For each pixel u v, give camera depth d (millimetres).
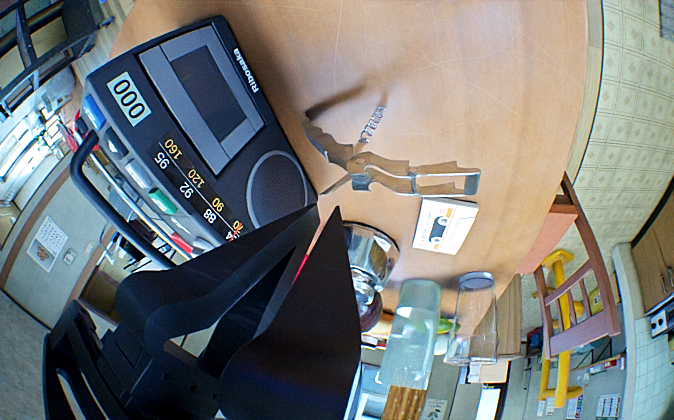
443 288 403
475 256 296
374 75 165
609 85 361
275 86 198
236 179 179
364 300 325
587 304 336
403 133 197
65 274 1179
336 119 208
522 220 216
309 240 91
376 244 303
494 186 201
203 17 150
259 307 71
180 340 2461
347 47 153
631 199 556
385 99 178
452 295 417
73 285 1249
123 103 89
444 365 2440
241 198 184
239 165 181
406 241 320
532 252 611
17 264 594
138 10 140
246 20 150
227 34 153
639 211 546
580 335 322
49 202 1073
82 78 1215
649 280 394
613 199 640
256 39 163
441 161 204
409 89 164
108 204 120
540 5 72
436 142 191
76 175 93
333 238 69
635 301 461
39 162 2204
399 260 367
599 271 310
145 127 106
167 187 124
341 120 207
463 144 182
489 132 164
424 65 145
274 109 219
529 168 169
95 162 116
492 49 115
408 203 261
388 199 267
